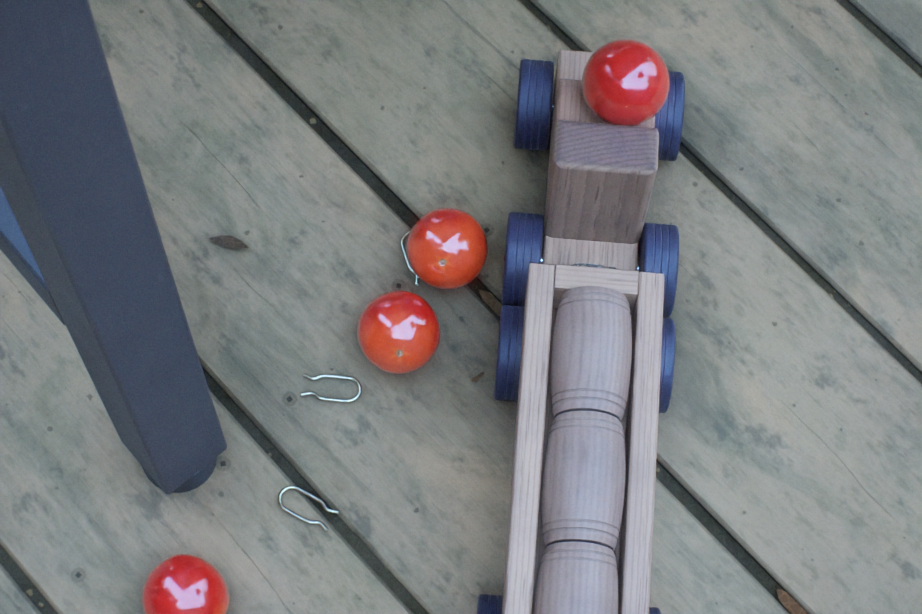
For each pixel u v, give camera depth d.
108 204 0.685
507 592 0.879
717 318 1.041
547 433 0.938
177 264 1.048
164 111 1.085
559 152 0.943
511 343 0.978
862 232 1.063
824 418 1.019
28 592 0.977
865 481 1.006
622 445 0.906
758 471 1.007
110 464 1.002
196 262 1.048
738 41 1.110
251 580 0.979
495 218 1.062
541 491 0.926
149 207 0.711
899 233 1.063
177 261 1.048
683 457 1.010
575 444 0.895
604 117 0.950
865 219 1.066
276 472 1.002
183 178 1.068
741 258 1.055
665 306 1.007
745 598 0.980
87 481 0.998
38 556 0.982
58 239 0.677
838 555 0.990
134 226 0.714
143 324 0.788
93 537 0.986
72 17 0.575
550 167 0.977
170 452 0.928
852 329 1.040
